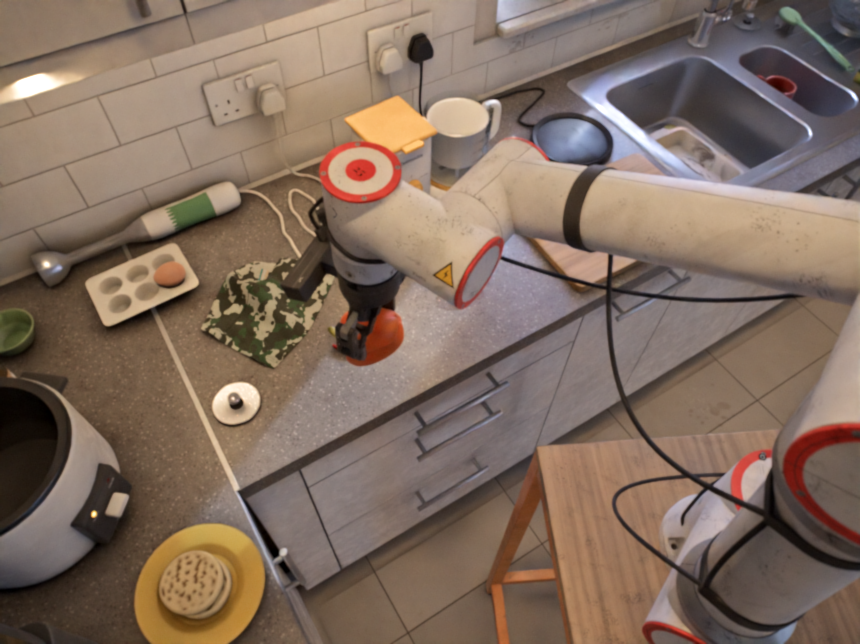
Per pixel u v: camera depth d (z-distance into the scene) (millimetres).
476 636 1678
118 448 993
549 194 585
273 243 1237
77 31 661
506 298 1166
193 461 982
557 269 1200
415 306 1154
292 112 1250
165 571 850
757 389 2108
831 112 1584
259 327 1122
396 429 1159
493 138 1419
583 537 898
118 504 867
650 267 1212
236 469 975
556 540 895
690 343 1867
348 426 1018
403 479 1378
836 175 1399
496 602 1600
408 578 1759
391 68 1253
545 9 1409
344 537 1450
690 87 1669
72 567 891
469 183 617
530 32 1436
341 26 1171
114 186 1159
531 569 1776
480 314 1145
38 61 665
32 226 1129
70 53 676
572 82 1533
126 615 857
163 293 1133
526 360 1258
